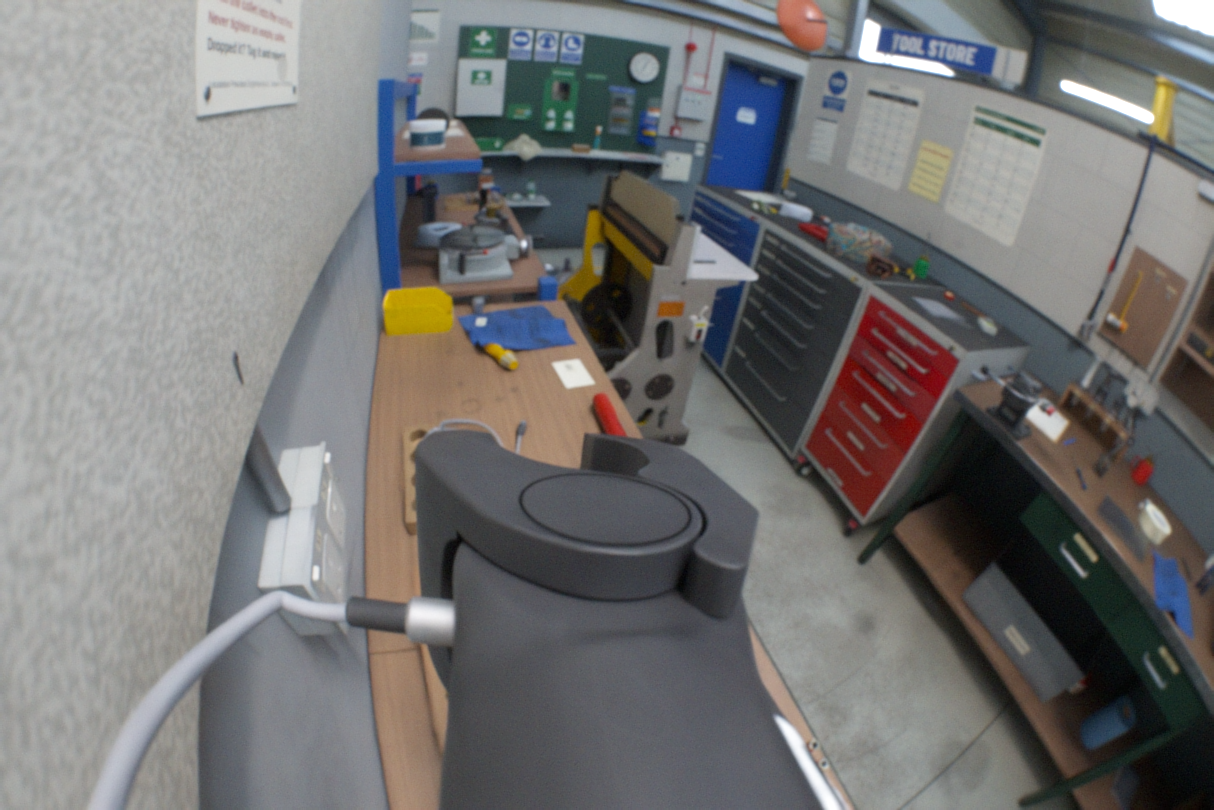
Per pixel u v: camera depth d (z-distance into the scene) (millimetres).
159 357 140
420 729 409
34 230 58
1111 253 1005
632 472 153
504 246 1395
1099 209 1010
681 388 1994
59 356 75
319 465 341
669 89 3558
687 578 85
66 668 52
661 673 60
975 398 1178
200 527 160
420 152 1027
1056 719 840
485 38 2838
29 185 51
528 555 85
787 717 462
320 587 274
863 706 1203
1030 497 1466
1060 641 1097
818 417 1957
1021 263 1424
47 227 63
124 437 111
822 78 2254
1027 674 995
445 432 166
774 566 1697
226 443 203
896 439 1543
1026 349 1427
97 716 55
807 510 1955
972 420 1569
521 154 3277
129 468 112
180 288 158
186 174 151
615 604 82
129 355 117
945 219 1761
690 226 1539
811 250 1860
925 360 1388
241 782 134
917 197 1887
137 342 123
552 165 3709
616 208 2157
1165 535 649
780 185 4495
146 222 123
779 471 2148
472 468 112
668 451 148
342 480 557
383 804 322
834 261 1744
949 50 1448
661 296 1682
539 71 3146
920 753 1025
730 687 60
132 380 119
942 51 1486
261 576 252
